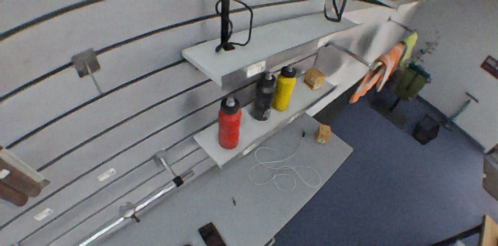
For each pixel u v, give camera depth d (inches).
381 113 108.26
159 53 18.46
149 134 24.11
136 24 15.13
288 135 47.70
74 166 18.70
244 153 29.65
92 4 11.82
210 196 37.13
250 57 19.85
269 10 24.42
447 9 84.94
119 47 15.37
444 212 73.01
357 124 101.38
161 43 17.93
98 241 29.05
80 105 16.23
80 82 14.65
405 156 91.15
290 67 29.43
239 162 42.14
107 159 22.01
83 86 15.04
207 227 33.25
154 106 22.32
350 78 78.79
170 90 22.31
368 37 63.45
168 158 29.59
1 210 14.13
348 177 81.35
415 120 109.74
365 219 70.40
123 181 25.60
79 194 21.18
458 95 101.75
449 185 82.16
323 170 42.62
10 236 16.11
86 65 13.64
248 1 21.36
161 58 18.97
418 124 102.19
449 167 89.34
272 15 25.38
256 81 33.13
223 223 34.32
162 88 21.36
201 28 19.84
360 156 88.66
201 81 24.75
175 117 25.52
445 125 109.13
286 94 32.17
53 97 13.57
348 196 75.98
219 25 21.08
